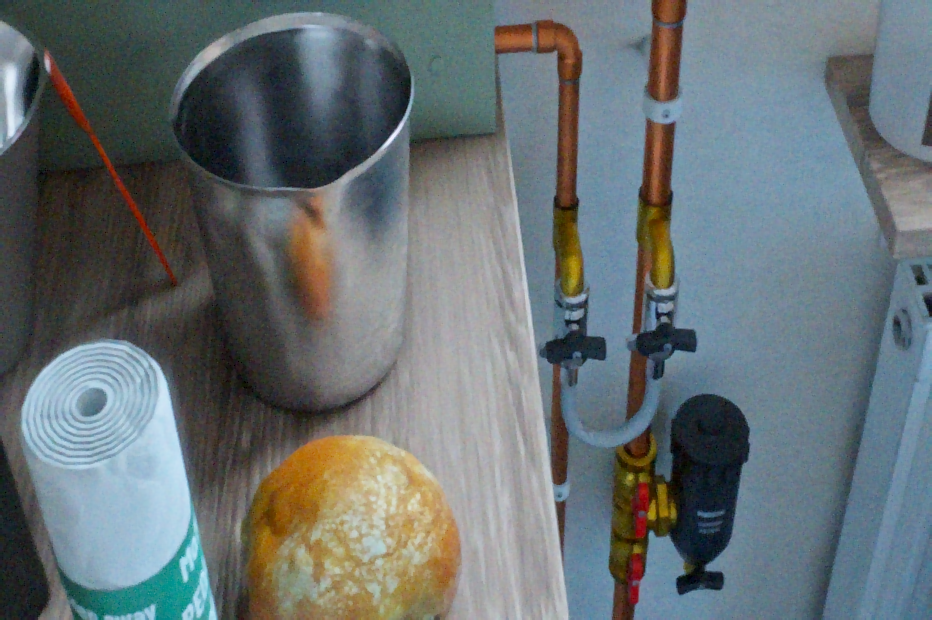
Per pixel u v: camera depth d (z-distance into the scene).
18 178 0.629
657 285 0.880
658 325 0.885
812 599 1.252
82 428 0.433
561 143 0.860
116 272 0.747
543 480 0.640
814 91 0.925
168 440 0.447
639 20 0.883
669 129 0.854
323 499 0.555
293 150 0.706
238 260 0.614
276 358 0.648
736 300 1.030
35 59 0.657
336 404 0.669
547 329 1.032
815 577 1.233
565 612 0.591
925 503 1.041
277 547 0.561
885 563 1.076
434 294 0.727
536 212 0.968
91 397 0.448
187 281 0.740
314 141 0.705
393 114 0.666
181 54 0.768
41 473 0.427
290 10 0.757
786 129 0.942
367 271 0.628
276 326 0.633
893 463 1.011
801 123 0.940
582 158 0.944
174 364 0.698
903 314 0.960
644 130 0.934
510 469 0.645
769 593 1.241
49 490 0.431
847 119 0.871
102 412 0.438
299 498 0.564
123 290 0.737
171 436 0.450
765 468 1.142
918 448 1.009
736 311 1.036
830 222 0.993
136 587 0.456
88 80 0.773
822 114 0.936
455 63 0.785
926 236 0.792
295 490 0.566
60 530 0.442
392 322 0.668
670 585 1.222
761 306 1.035
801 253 1.008
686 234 0.989
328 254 0.607
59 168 0.806
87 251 0.759
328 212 0.591
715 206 0.976
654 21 0.815
